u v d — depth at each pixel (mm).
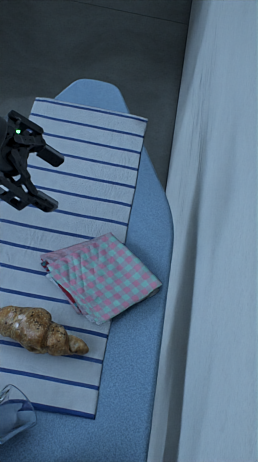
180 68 3436
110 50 3449
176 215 2211
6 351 1283
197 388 1188
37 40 3420
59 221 1486
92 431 1215
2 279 1378
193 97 2456
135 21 3624
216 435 961
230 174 1290
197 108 2219
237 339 948
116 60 3407
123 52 3453
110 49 3454
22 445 1183
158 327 1363
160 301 1400
